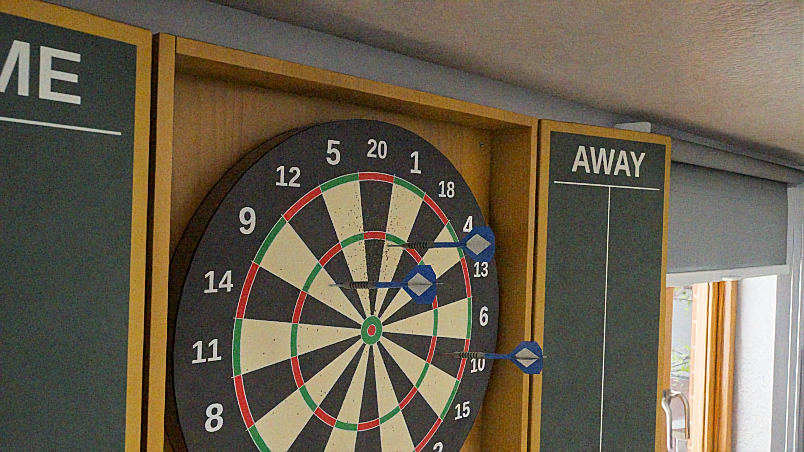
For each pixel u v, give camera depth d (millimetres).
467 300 841
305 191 661
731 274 1542
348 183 700
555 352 912
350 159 701
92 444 489
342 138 692
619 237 967
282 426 650
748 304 1904
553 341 910
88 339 484
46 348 461
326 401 687
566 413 924
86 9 560
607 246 956
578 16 647
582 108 1115
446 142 862
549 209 901
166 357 579
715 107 1108
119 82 497
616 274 966
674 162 1342
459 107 777
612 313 964
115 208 498
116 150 497
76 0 554
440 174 799
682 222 1365
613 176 958
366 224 719
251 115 660
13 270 443
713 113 1166
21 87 443
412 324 773
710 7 608
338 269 693
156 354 530
